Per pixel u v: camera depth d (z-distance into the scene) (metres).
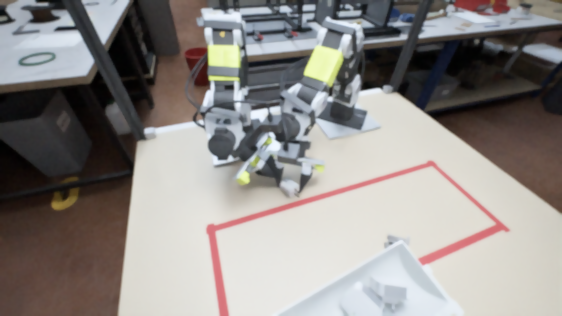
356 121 0.870
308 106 0.544
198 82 2.682
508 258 0.540
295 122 0.551
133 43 2.374
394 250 0.496
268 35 1.471
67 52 1.243
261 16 1.793
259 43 1.398
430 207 0.634
